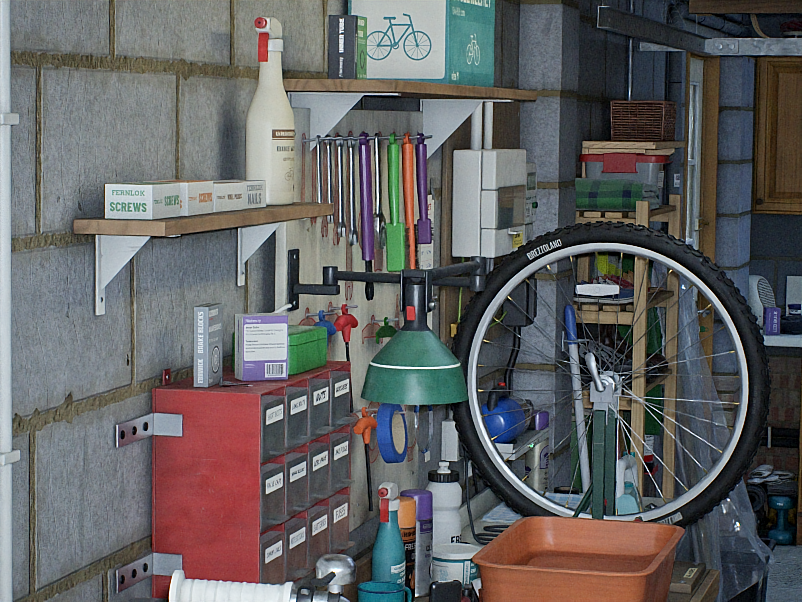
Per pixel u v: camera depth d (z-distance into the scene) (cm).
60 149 260.4
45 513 260.0
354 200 356.6
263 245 334.2
